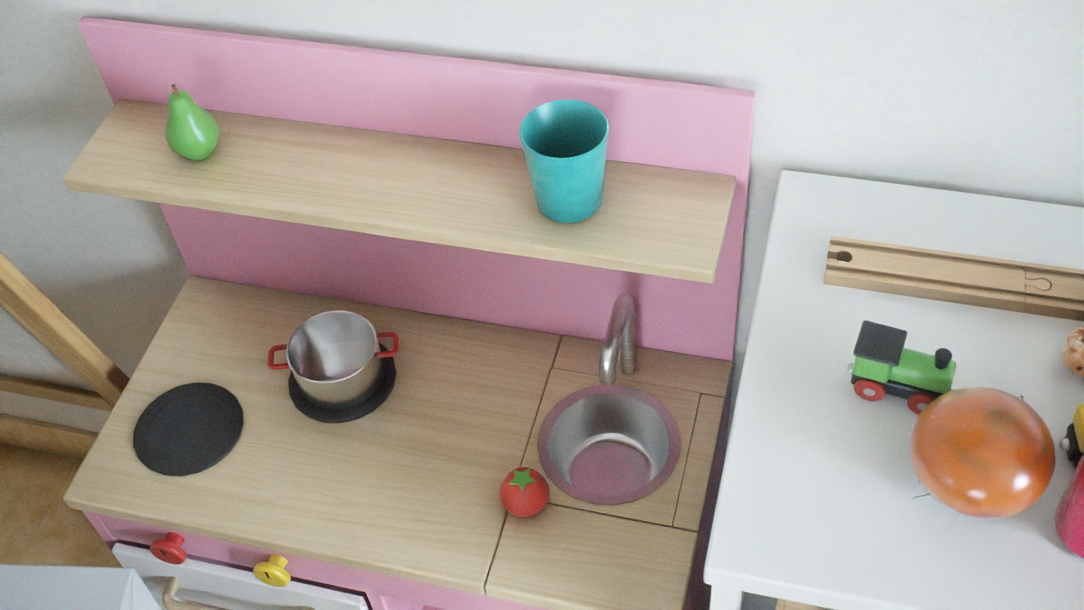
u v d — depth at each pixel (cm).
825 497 80.2
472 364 122.1
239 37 103.7
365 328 121.1
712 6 91.5
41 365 130.6
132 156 107.7
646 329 119.8
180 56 106.8
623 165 102.4
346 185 103.3
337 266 124.9
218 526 112.2
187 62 107.2
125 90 112.2
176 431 119.1
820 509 79.7
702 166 101.0
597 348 122.3
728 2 90.8
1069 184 95.7
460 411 118.5
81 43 112.5
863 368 82.4
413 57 100.3
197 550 119.3
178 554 115.9
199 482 115.4
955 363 81.5
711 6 91.5
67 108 120.3
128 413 121.3
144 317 147.3
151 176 105.8
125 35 106.5
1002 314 88.9
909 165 98.4
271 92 107.4
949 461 74.6
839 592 75.9
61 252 140.9
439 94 102.3
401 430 117.6
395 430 117.7
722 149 98.9
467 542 109.3
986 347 87.1
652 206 99.1
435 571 107.6
